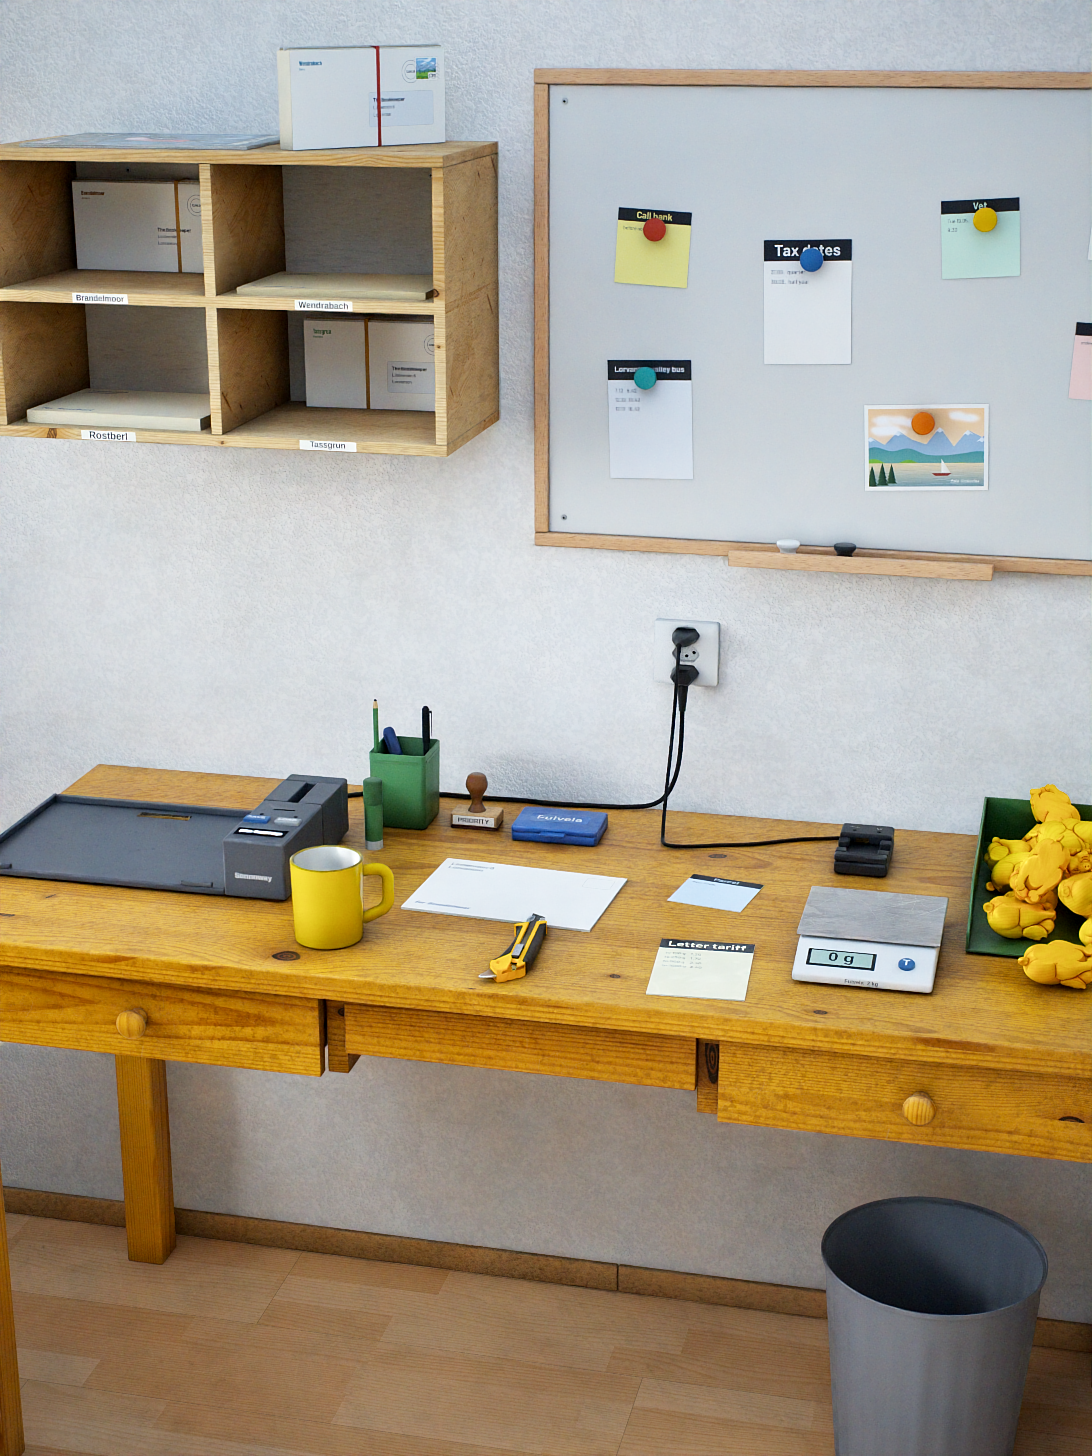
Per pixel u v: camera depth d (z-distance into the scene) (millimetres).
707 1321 3135
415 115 2682
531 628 2938
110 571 3055
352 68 2611
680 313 2755
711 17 2651
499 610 2941
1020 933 2520
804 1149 3078
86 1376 3013
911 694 2846
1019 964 2481
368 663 3008
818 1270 3130
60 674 3121
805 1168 3086
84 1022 2576
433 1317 3145
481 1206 3226
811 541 2804
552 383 2819
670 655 2893
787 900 2655
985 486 2731
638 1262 3194
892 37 2611
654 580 2879
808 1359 3049
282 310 2858
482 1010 2423
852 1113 2386
